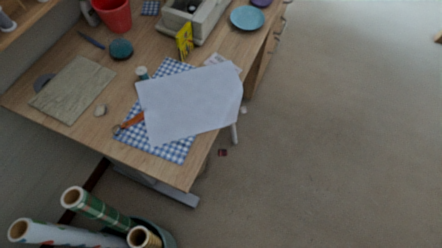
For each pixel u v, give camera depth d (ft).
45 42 2.439
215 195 4.242
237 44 2.524
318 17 6.325
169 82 2.278
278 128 4.855
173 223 4.020
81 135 2.024
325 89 5.311
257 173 4.437
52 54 2.395
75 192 1.818
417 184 4.433
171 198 4.197
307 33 6.053
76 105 2.134
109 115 2.114
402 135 4.869
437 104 5.225
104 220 2.127
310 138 4.778
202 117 2.121
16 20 1.721
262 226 4.040
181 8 2.289
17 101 2.149
